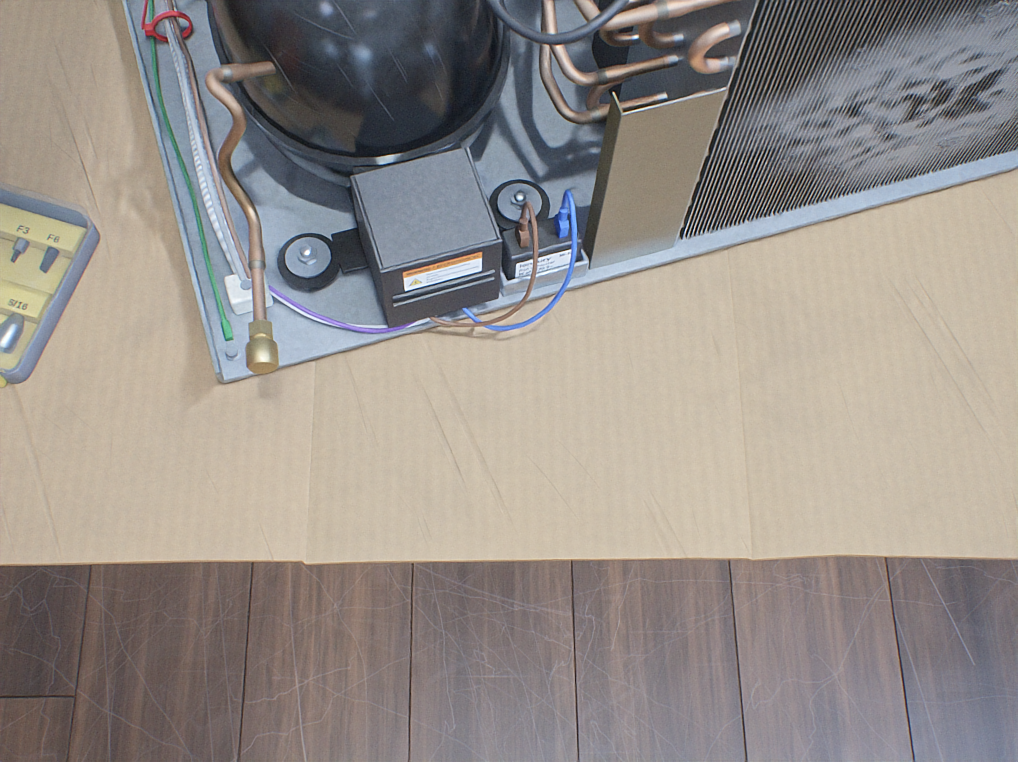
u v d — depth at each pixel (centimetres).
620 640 61.2
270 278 66.9
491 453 64.7
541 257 64.3
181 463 64.0
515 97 72.0
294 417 65.2
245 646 60.7
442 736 59.2
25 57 74.1
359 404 65.6
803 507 63.8
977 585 62.8
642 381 66.5
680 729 59.6
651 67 59.1
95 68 73.9
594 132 71.2
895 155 66.1
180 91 71.7
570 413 65.6
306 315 65.3
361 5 53.9
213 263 67.2
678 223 65.5
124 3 72.6
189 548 62.2
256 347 55.7
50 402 65.2
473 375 66.4
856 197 69.8
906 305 68.7
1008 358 67.5
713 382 66.6
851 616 62.0
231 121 70.9
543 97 72.1
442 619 61.4
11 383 65.6
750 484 64.4
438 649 60.8
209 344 63.9
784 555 62.8
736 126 57.8
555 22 58.8
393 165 60.2
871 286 69.1
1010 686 60.8
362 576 62.2
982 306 68.8
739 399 66.3
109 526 62.6
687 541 63.0
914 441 65.4
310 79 56.1
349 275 67.1
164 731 59.0
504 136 70.9
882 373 67.0
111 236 69.3
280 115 59.4
